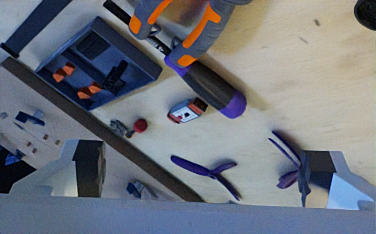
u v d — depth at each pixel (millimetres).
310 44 427
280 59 460
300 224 159
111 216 159
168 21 487
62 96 739
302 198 211
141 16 449
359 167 547
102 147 209
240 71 501
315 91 475
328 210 166
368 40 395
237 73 506
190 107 582
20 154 1002
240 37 459
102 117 741
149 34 475
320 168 201
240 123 582
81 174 202
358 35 395
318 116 505
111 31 537
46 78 685
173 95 598
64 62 648
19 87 735
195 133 652
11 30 645
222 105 519
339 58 425
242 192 738
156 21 496
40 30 608
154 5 431
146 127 682
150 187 836
